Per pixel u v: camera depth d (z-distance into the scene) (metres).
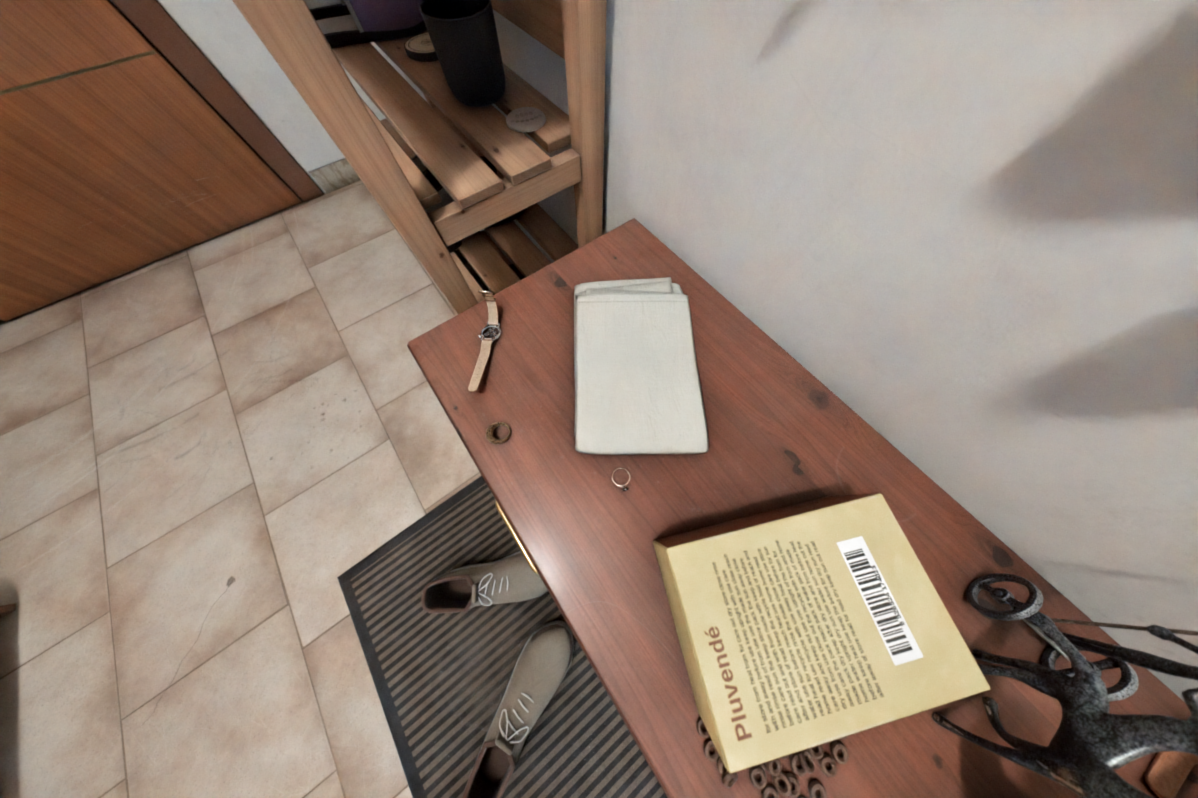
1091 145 0.156
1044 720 0.237
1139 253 0.161
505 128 0.420
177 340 0.929
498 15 0.477
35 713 0.596
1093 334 0.188
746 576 0.224
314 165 1.111
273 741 0.578
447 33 0.364
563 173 0.425
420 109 0.440
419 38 0.504
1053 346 0.204
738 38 0.248
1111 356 0.187
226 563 0.694
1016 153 0.174
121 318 0.961
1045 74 0.155
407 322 0.948
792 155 0.264
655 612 0.265
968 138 0.185
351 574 0.679
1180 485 0.194
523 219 0.676
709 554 0.230
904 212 0.226
